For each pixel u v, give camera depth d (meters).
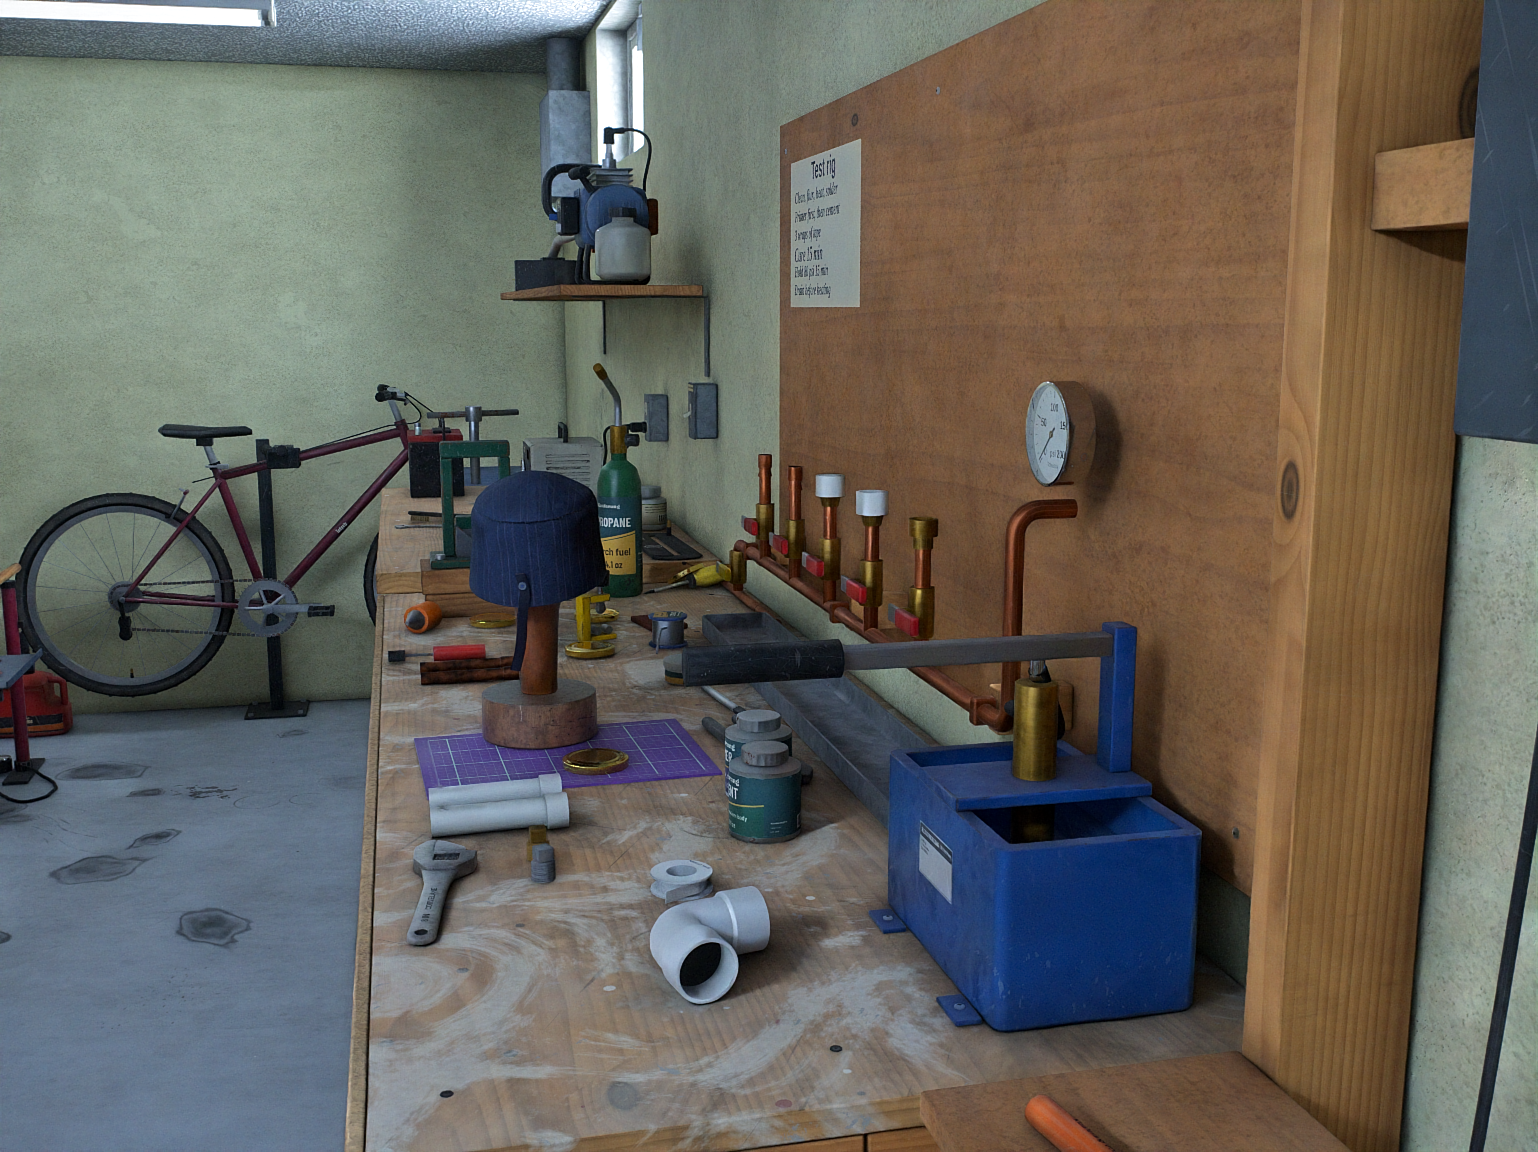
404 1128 0.900
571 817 1.453
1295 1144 0.813
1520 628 0.807
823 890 1.271
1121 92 1.178
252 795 4.304
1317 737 0.851
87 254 4.927
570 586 1.637
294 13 4.107
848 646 1.072
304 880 3.665
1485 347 0.695
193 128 4.940
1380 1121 0.907
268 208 5.036
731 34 2.590
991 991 1.018
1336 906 0.873
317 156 5.045
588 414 4.761
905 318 1.701
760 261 2.451
